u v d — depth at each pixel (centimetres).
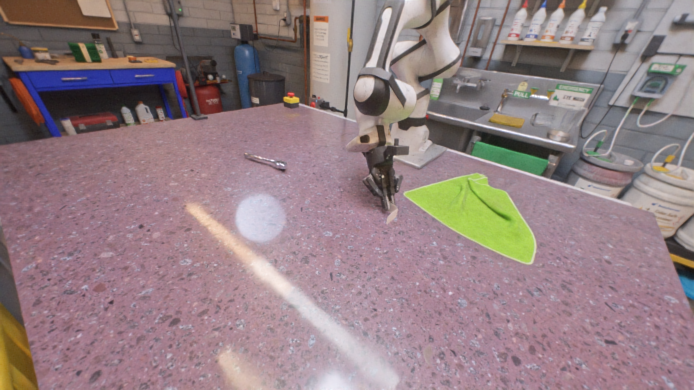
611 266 60.5
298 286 49.3
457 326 44.8
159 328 40.8
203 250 55.2
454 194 83.1
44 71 219.8
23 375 58.1
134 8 285.6
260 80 301.2
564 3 162.4
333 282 50.7
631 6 147.1
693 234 144.4
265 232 61.5
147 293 45.8
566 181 172.3
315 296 47.7
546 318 47.5
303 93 336.0
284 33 316.3
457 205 74.2
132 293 45.6
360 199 76.9
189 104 364.8
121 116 313.6
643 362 42.1
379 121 69.9
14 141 259.5
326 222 66.4
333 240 60.9
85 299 44.0
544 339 44.0
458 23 191.6
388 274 53.4
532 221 73.8
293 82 339.7
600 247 66.1
